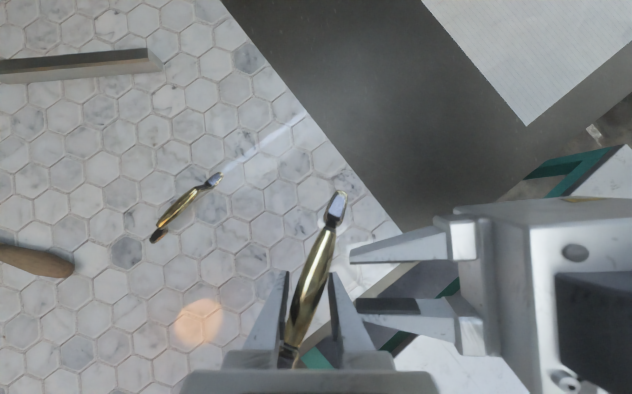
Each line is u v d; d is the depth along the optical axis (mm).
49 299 269
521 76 287
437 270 833
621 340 59
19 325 268
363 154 281
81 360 267
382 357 79
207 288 272
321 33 287
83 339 268
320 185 278
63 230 272
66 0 283
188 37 283
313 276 115
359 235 276
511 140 284
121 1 284
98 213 274
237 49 283
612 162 372
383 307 112
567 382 70
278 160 278
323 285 116
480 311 99
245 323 271
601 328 61
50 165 275
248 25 286
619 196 370
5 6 282
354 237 276
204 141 278
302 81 284
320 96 283
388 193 280
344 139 282
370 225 277
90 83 280
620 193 370
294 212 276
